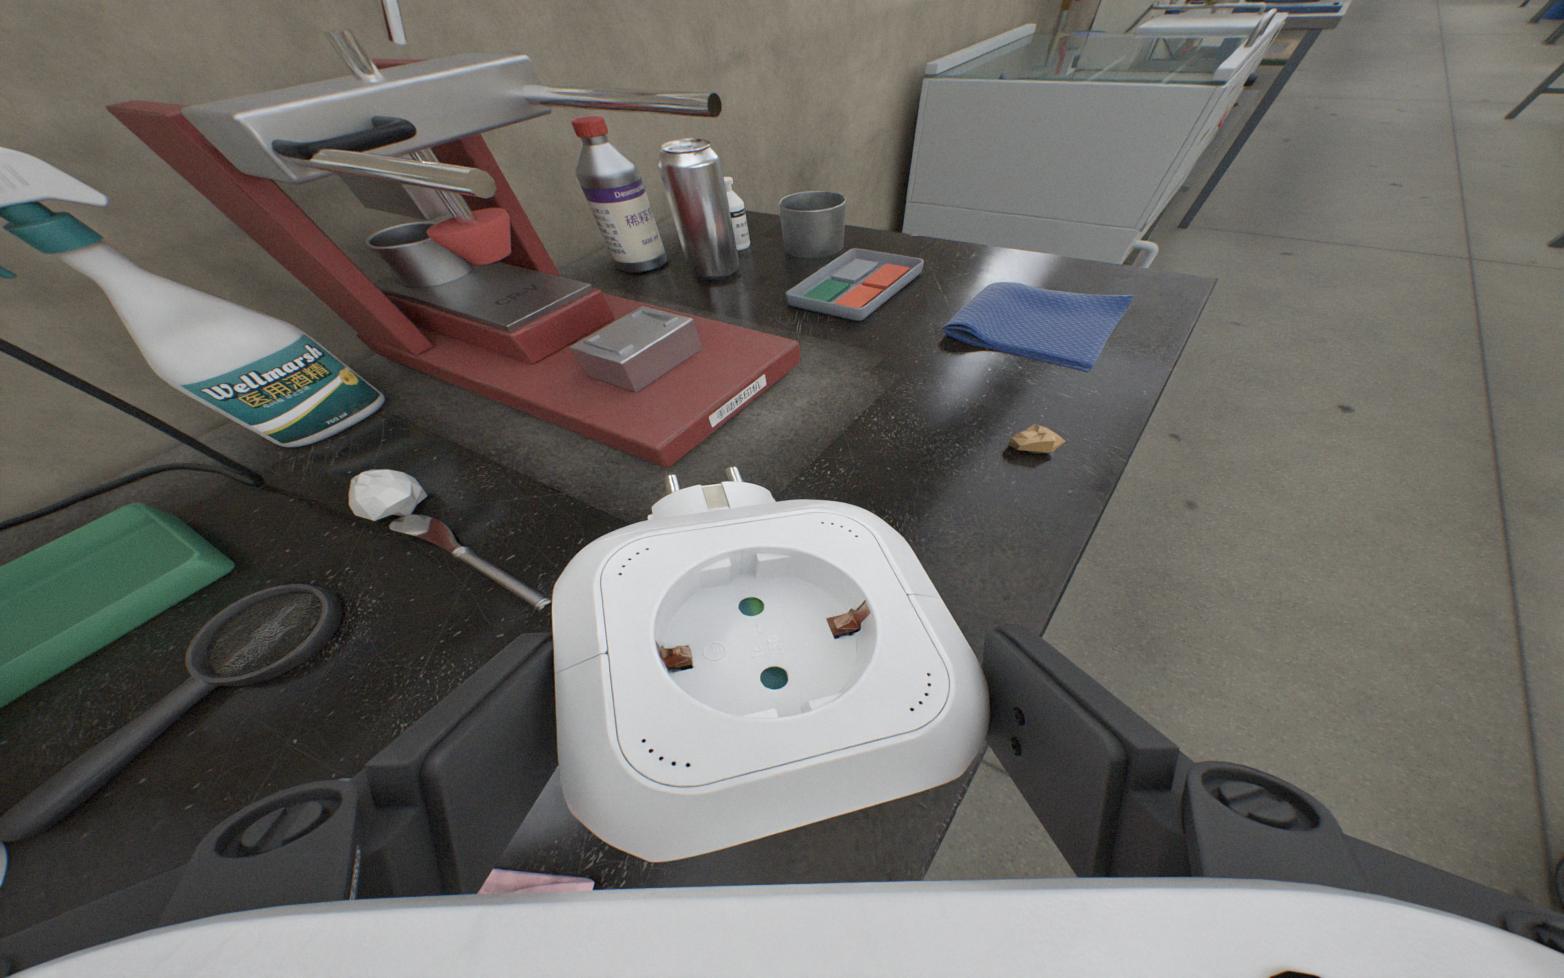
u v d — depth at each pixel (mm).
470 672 311
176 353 372
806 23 838
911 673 84
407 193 389
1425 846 786
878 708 80
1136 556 1163
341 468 447
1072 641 1039
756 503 133
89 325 417
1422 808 818
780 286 622
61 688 322
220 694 312
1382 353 1597
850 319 557
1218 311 1814
